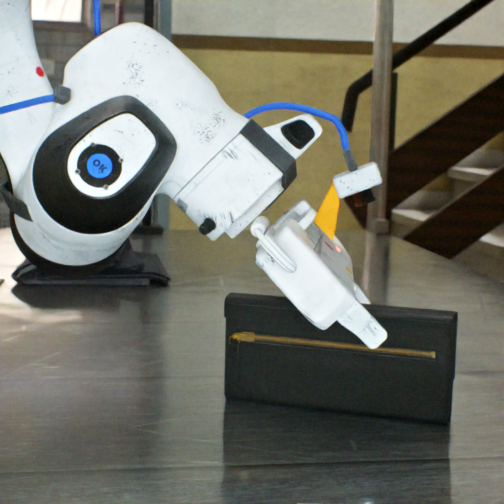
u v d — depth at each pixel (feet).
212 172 2.754
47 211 2.630
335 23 15.121
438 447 2.700
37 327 3.992
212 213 2.791
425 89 15.491
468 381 3.362
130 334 3.913
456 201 11.439
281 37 15.009
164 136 2.694
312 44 15.102
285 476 2.461
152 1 6.790
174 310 4.384
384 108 7.194
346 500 2.321
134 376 3.319
